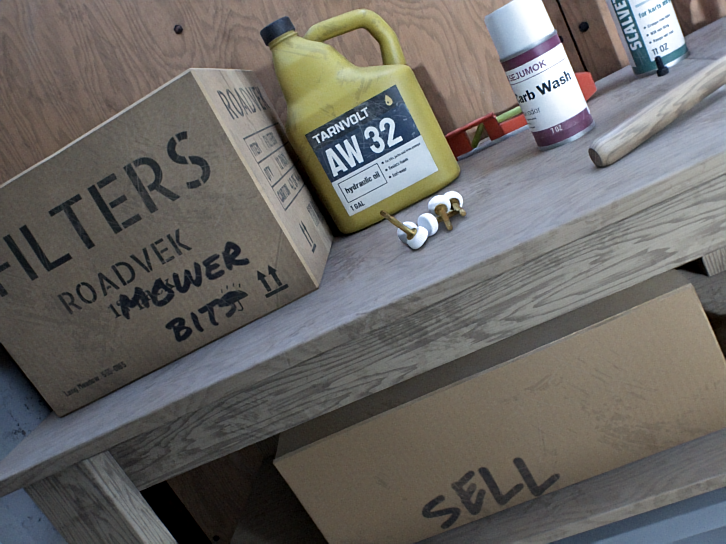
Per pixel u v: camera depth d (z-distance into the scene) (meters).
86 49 0.990
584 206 0.475
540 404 0.657
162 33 0.969
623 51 0.909
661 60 0.728
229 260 0.644
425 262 0.551
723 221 0.521
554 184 0.565
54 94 1.021
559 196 0.527
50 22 0.981
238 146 0.615
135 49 0.982
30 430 1.286
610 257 0.542
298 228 0.679
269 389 0.626
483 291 0.565
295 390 0.623
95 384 0.699
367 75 0.745
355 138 0.762
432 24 0.923
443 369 0.694
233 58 0.971
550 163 0.636
